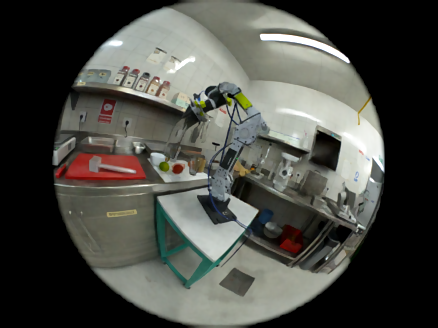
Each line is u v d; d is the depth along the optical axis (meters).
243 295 0.334
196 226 0.325
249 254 0.927
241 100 0.373
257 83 1.665
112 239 0.213
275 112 1.507
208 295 0.325
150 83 0.518
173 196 0.453
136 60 0.366
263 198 1.608
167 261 0.480
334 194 0.850
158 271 0.429
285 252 0.769
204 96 1.167
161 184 0.418
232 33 0.583
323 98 0.899
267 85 1.545
